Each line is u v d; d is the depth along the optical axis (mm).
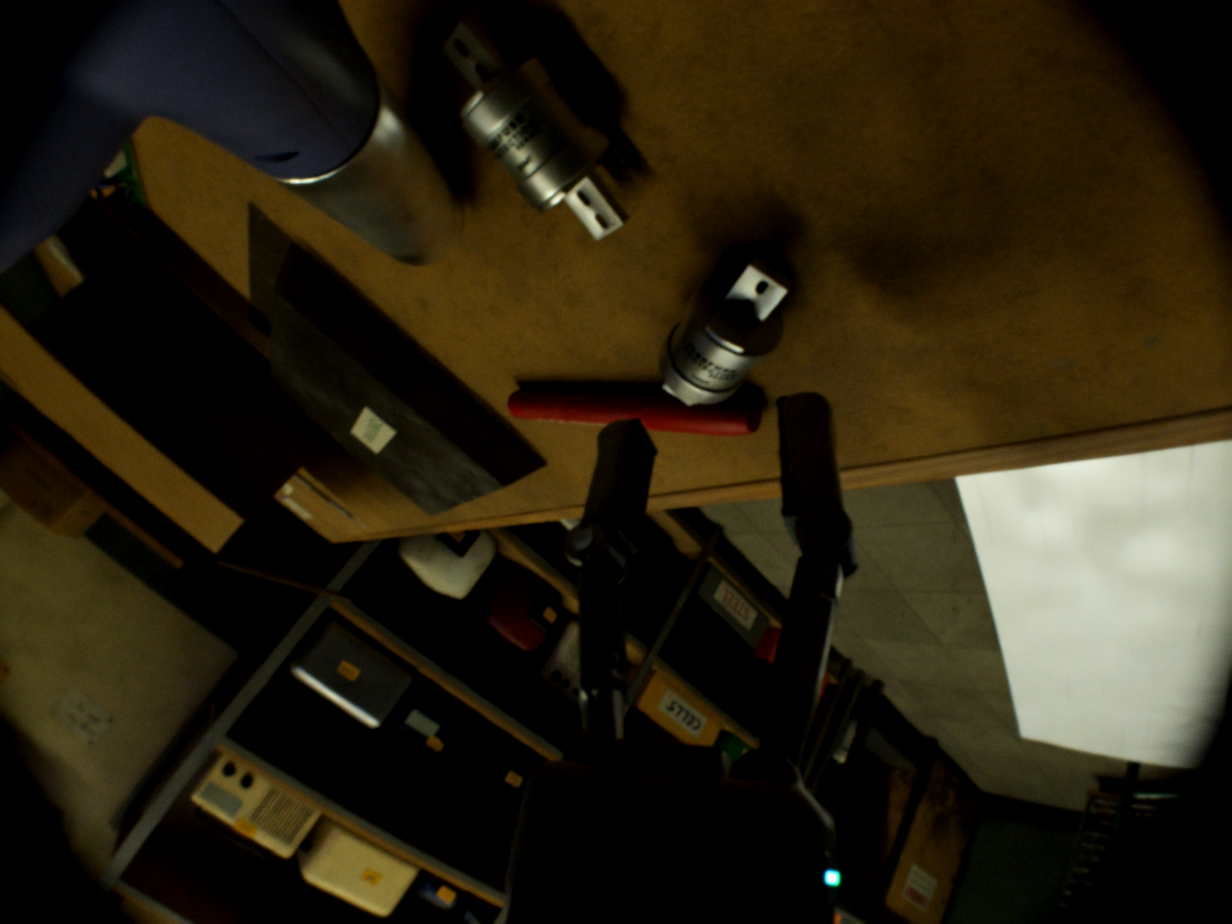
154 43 58
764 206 156
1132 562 368
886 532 1635
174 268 450
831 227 150
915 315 156
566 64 152
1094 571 394
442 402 363
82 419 395
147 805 1410
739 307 165
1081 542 382
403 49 174
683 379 182
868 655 2282
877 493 1531
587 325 234
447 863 1510
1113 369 135
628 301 212
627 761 105
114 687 1425
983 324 147
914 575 1718
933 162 124
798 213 152
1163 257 110
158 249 437
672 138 154
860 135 129
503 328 267
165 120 280
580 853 76
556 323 244
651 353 227
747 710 2503
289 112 90
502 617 1666
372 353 362
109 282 450
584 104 159
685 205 169
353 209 144
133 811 1380
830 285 164
